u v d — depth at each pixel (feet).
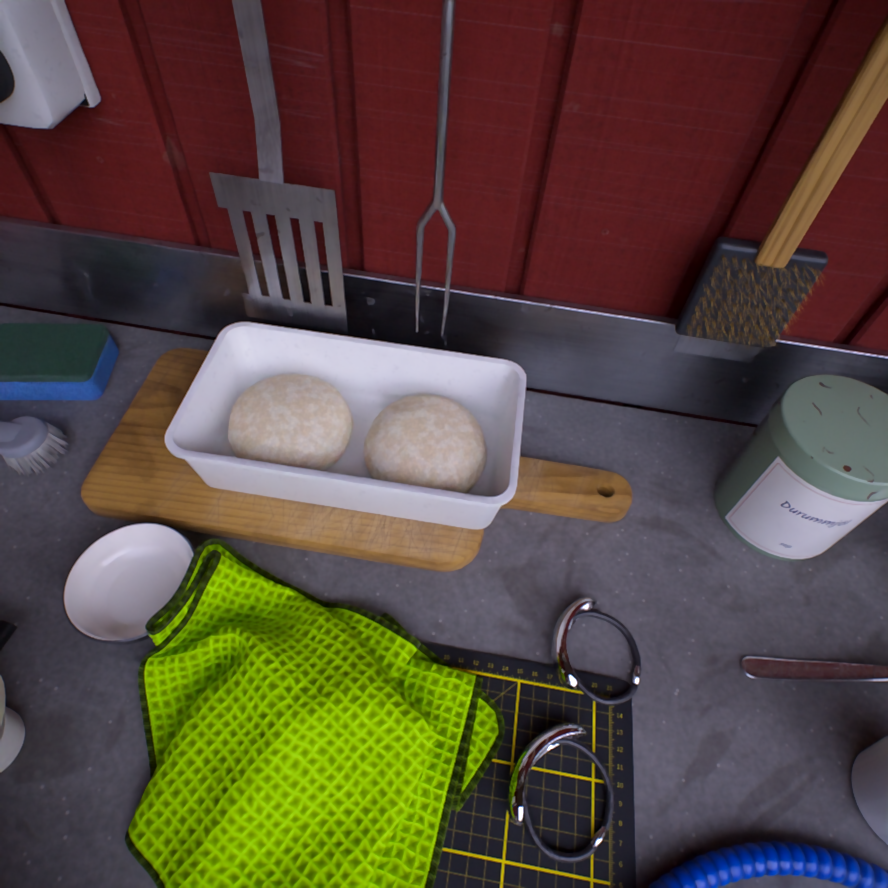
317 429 1.462
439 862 1.112
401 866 1.098
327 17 1.183
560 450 1.708
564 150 1.293
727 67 1.122
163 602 1.359
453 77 1.217
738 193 1.338
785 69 1.139
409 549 1.434
